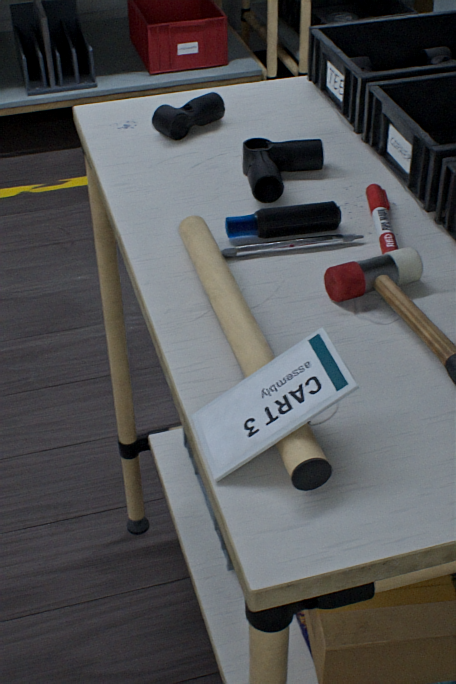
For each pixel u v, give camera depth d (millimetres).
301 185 982
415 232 905
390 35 1174
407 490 642
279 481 650
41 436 1808
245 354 720
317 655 1106
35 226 2427
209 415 688
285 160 986
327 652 1053
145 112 1133
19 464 1749
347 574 594
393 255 817
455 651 1079
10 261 2298
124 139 1076
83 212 2479
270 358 712
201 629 1459
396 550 601
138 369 1963
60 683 1388
